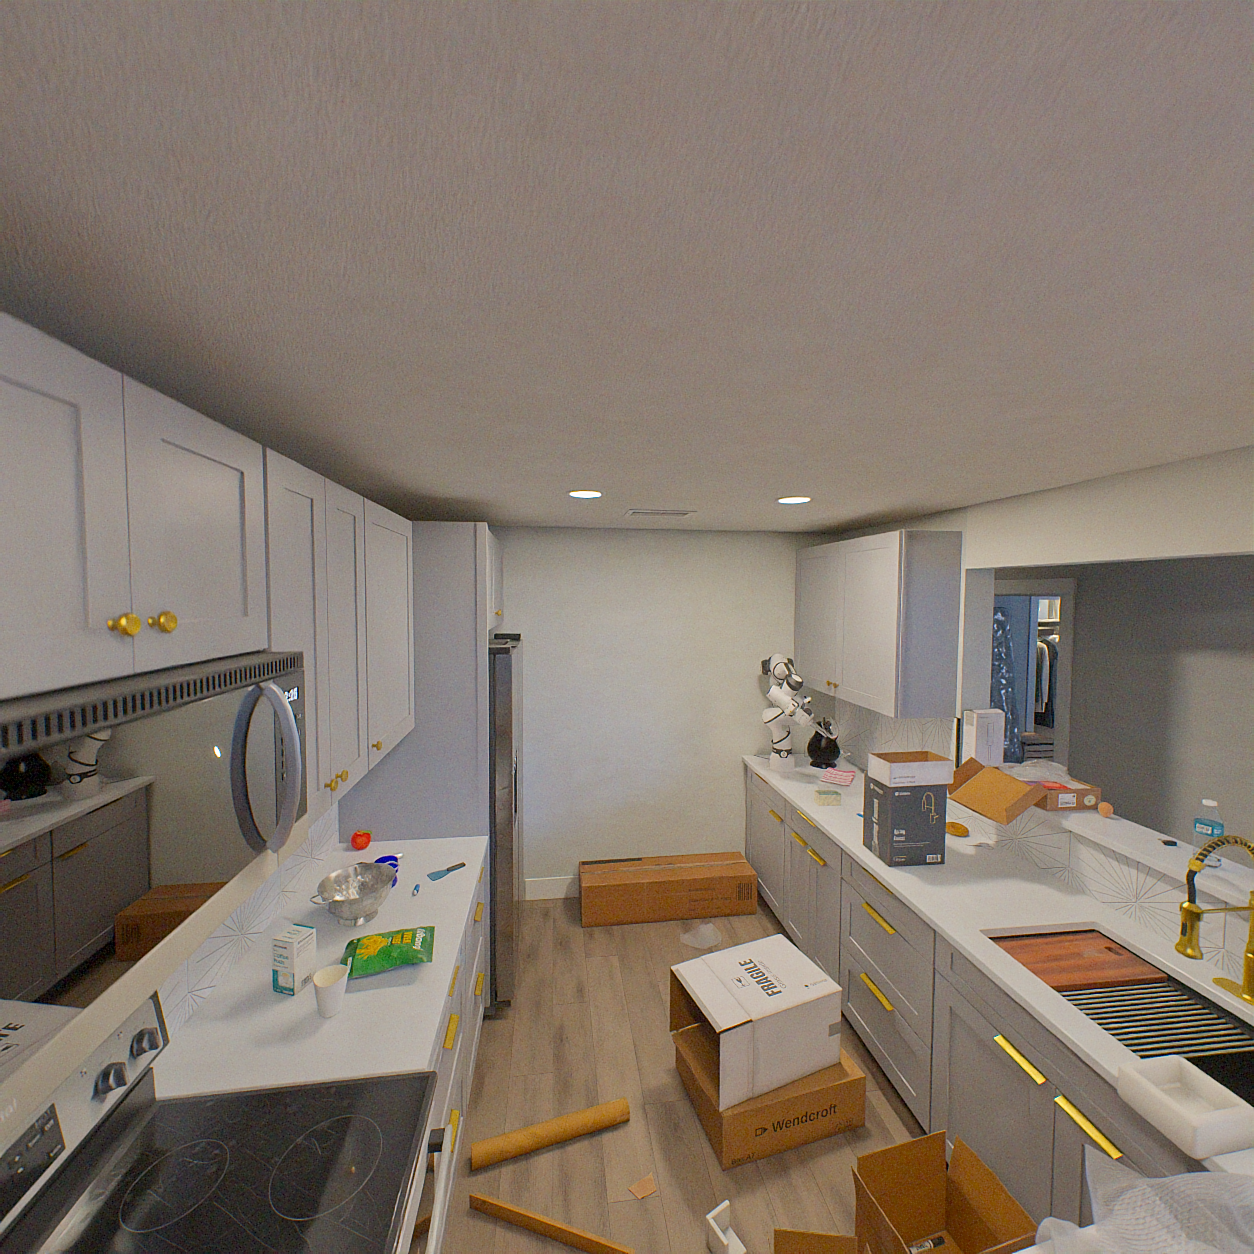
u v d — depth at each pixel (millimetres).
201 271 738
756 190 584
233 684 928
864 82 462
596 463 1796
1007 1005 1599
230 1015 1423
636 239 664
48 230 658
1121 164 549
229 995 1493
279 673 1080
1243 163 549
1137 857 1815
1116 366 1027
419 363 1025
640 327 882
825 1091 2017
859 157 540
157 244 682
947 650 2660
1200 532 1678
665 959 3010
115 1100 1041
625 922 3319
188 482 929
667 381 1104
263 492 1170
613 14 409
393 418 1347
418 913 1874
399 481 2104
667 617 3621
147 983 729
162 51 440
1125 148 530
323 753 1452
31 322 883
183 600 916
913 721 2981
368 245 679
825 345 942
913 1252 1669
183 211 623
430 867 2188
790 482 2083
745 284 759
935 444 1554
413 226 644
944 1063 1847
